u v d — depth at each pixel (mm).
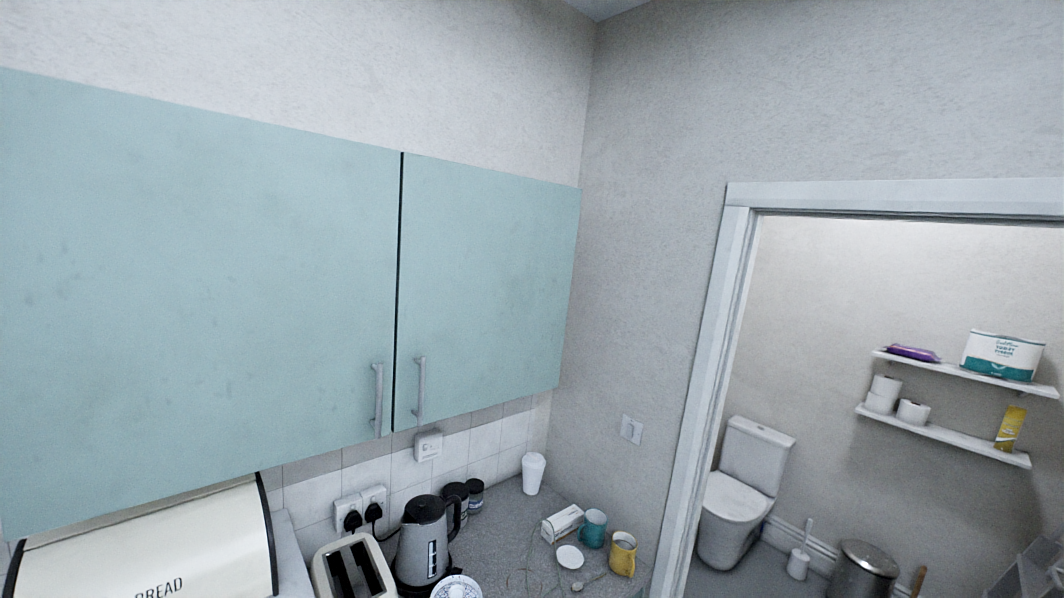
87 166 508
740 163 1079
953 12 770
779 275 2527
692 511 1264
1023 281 1787
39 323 510
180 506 758
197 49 764
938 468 2025
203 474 665
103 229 530
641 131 1306
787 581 2351
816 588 2322
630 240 1361
